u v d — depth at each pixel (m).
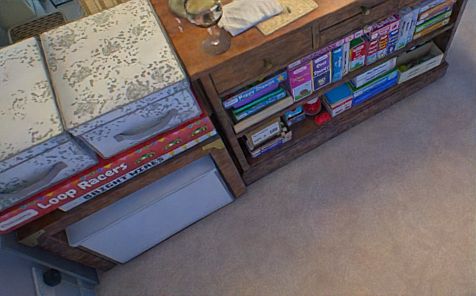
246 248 1.529
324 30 1.192
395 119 1.838
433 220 1.583
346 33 1.272
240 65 1.101
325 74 1.417
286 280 1.466
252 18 1.073
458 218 1.586
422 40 1.602
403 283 1.458
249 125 1.378
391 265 1.492
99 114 0.931
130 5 1.128
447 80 1.958
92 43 1.050
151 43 1.048
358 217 1.591
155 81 0.981
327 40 1.239
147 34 1.066
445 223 1.576
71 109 0.939
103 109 0.938
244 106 1.327
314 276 1.473
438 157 1.732
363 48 1.436
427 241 1.539
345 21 1.215
